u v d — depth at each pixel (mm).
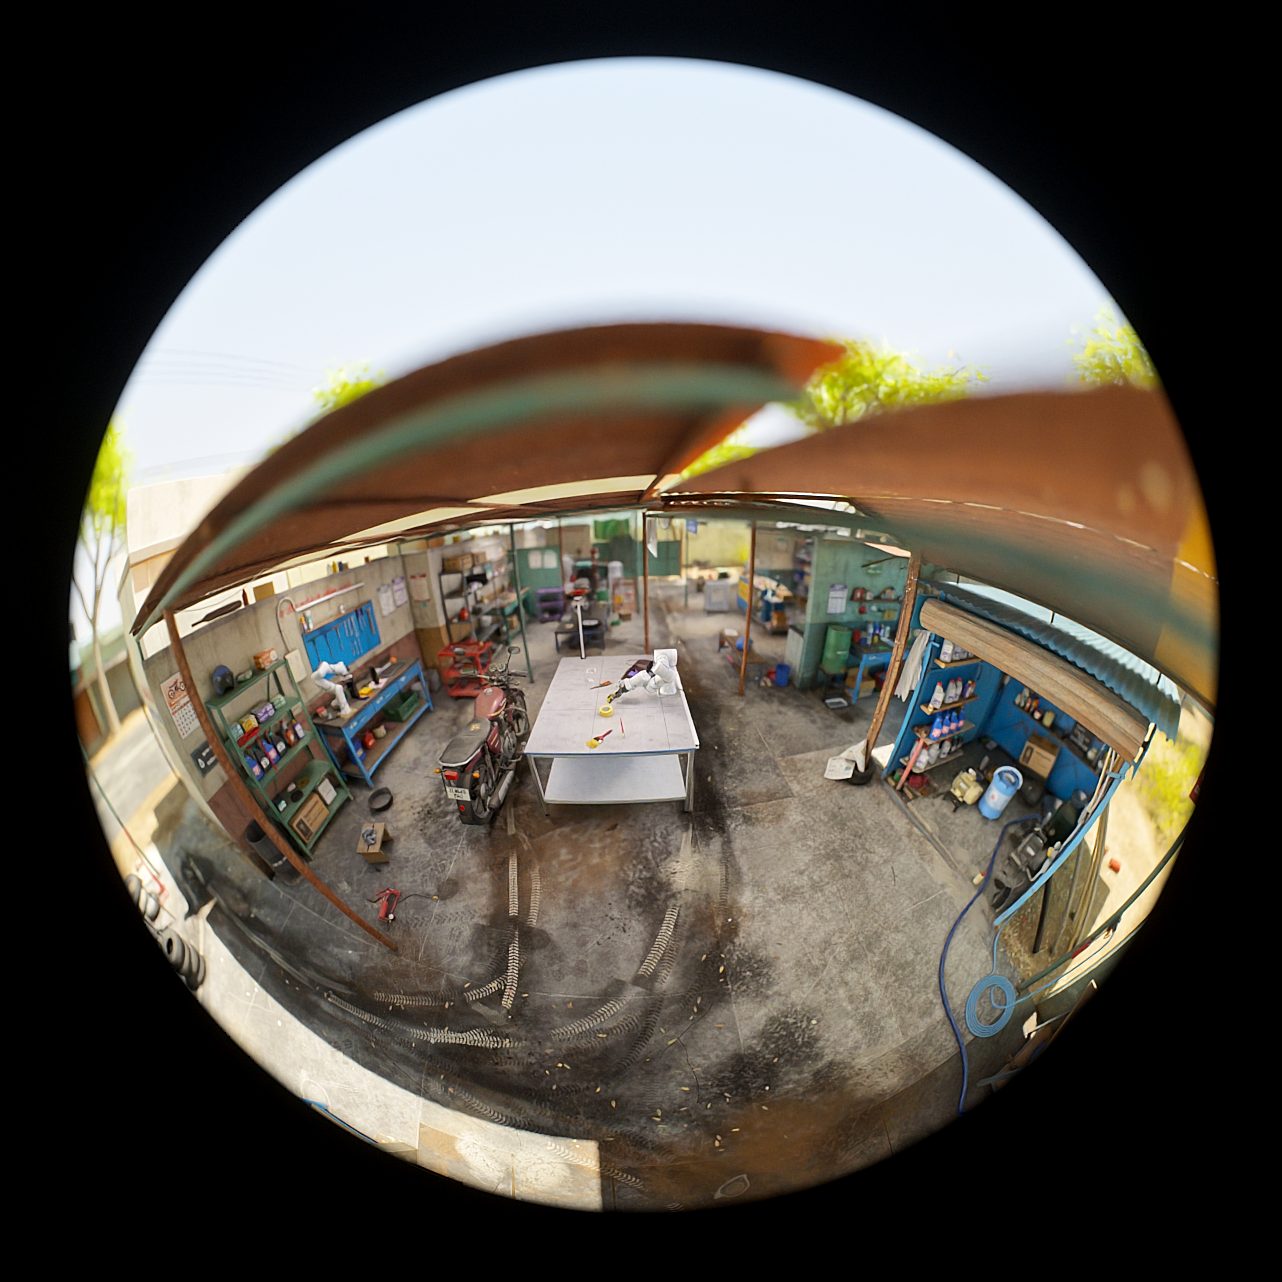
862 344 233
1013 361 54
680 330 278
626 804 2739
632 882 1984
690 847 2274
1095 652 600
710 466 754
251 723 1292
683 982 1236
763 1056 668
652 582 11882
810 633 4184
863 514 294
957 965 695
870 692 4137
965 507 1108
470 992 1008
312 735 1950
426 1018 716
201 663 892
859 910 1475
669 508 2071
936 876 1475
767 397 301
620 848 2283
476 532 6293
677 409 576
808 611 4138
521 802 2703
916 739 2570
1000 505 769
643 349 306
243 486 254
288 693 1932
